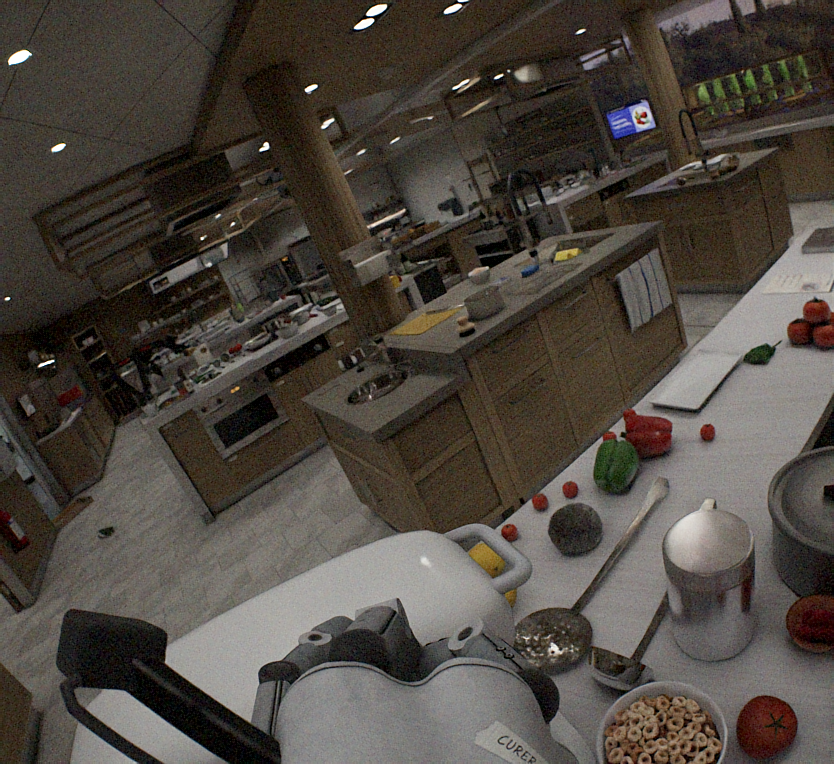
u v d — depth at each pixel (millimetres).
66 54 1387
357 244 2631
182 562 3264
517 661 149
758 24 4152
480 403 2115
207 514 3642
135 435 8025
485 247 5687
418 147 10740
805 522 474
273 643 323
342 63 2743
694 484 769
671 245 3647
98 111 1987
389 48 2799
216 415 3606
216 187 3398
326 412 2295
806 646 416
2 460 4231
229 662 318
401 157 11460
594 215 5263
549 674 586
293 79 2365
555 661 587
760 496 671
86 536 4539
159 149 3039
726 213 3112
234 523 3504
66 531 4958
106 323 9639
